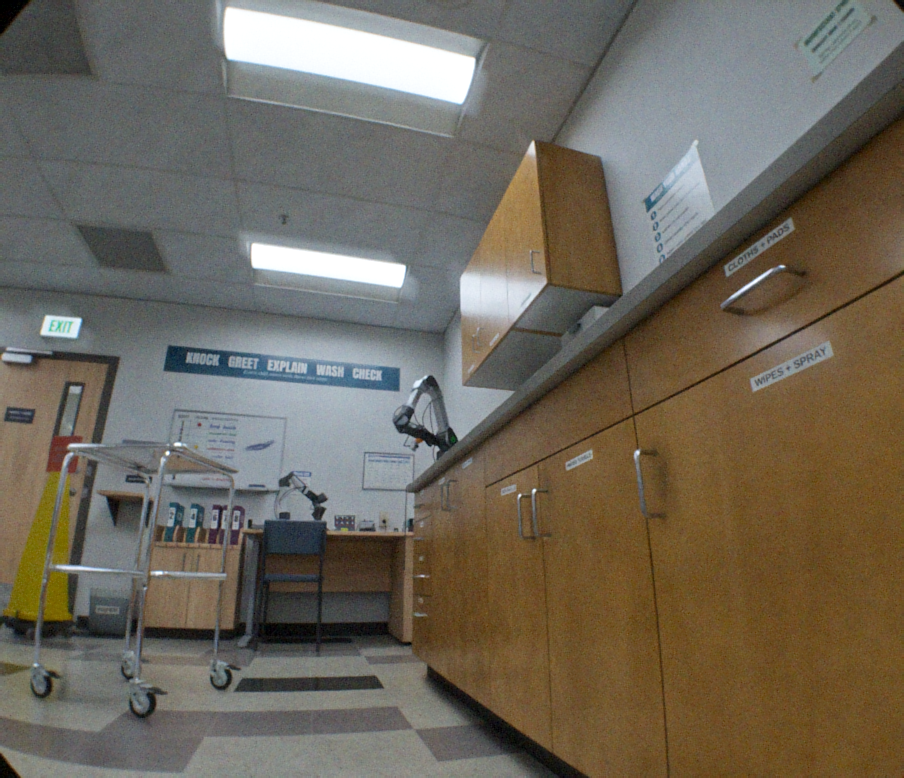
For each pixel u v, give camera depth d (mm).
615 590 823
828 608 460
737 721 546
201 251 3544
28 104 2207
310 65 2226
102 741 1139
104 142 2532
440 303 4318
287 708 1650
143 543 3558
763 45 1279
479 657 1423
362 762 1168
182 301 4199
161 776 979
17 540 3279
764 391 571
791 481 524
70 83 2145
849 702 418
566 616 971
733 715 553
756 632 542
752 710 528
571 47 2147
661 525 729
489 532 1437
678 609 674
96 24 1878
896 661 382
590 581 900
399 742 1328
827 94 1083
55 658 2126
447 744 1313
